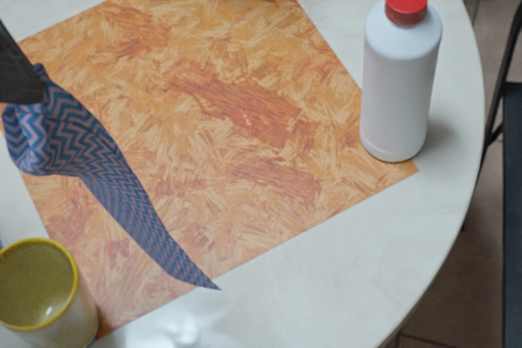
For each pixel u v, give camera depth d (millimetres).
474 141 885
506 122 1224
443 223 847
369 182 872
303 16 970
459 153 880
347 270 833
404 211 856
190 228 864
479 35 1837
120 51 967
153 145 910
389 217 854
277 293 828
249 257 845
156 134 915
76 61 966
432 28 724
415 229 847
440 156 880
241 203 872
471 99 907
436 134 892
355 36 954
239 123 914
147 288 839
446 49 938
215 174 889
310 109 915
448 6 963
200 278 652
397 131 826
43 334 728
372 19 735
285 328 812
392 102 784
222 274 840
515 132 1215
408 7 699
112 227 871
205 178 888
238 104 925
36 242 751
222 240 856
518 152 1201
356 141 894
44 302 827
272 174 884
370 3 973
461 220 849
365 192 868
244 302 826
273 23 969
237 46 958
